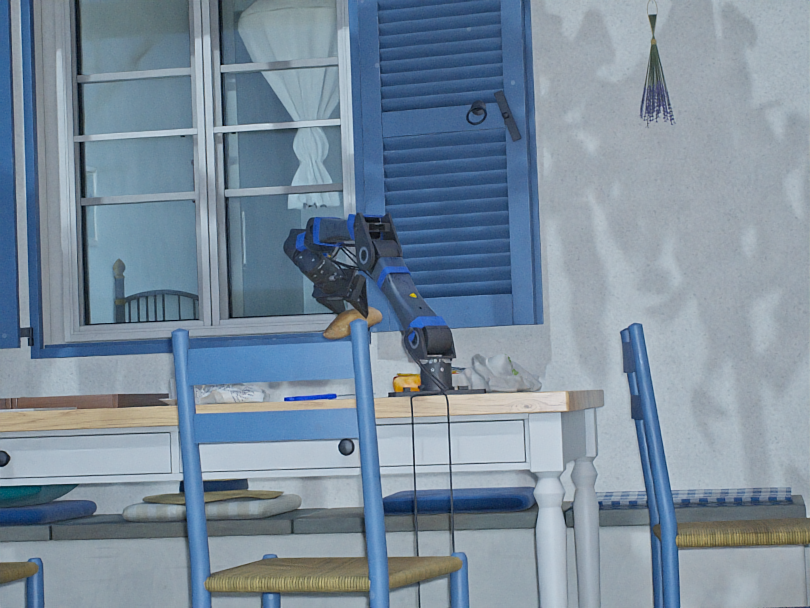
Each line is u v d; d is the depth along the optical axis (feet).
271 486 17.778
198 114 18.548
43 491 16.855
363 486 10.625
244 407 12.524
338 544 16.172
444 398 12.289
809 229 16.989
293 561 11.781
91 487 18.091
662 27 17.291
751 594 15.545
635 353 12.871
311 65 18.376
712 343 17.104
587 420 14.635
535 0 17.508
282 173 18.387
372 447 10.589
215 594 16.347
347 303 18.216
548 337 17.369
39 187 18.677
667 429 17.146
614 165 17.321
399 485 17.563
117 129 18.701
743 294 17.071
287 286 18.335
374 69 17.508
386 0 17.507
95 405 13.905
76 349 18.156
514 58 17.095
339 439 12.530
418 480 17.533
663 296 17.197
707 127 17.185
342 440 12.431
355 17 17.792
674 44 17.266
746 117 17.126
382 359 17.636
